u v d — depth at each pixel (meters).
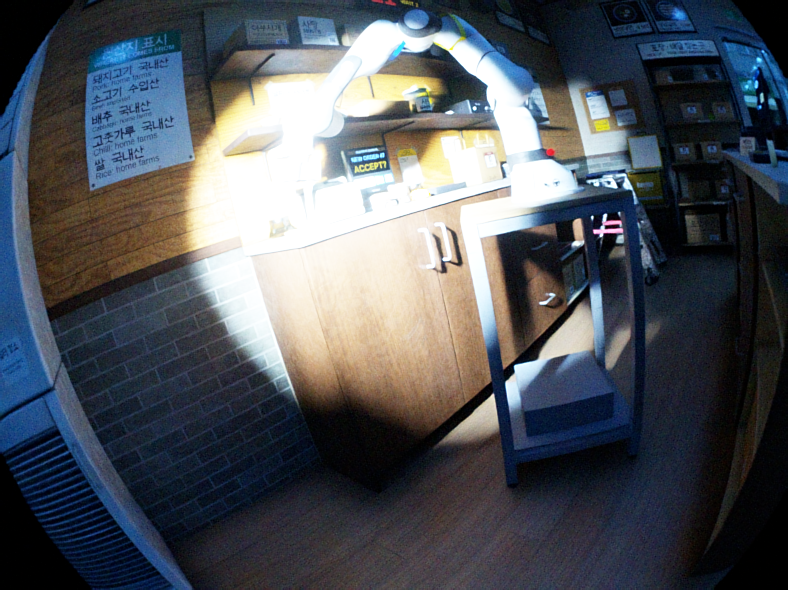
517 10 2.850
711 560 0.434
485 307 1.015
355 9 1.654
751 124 2.185
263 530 1.151
